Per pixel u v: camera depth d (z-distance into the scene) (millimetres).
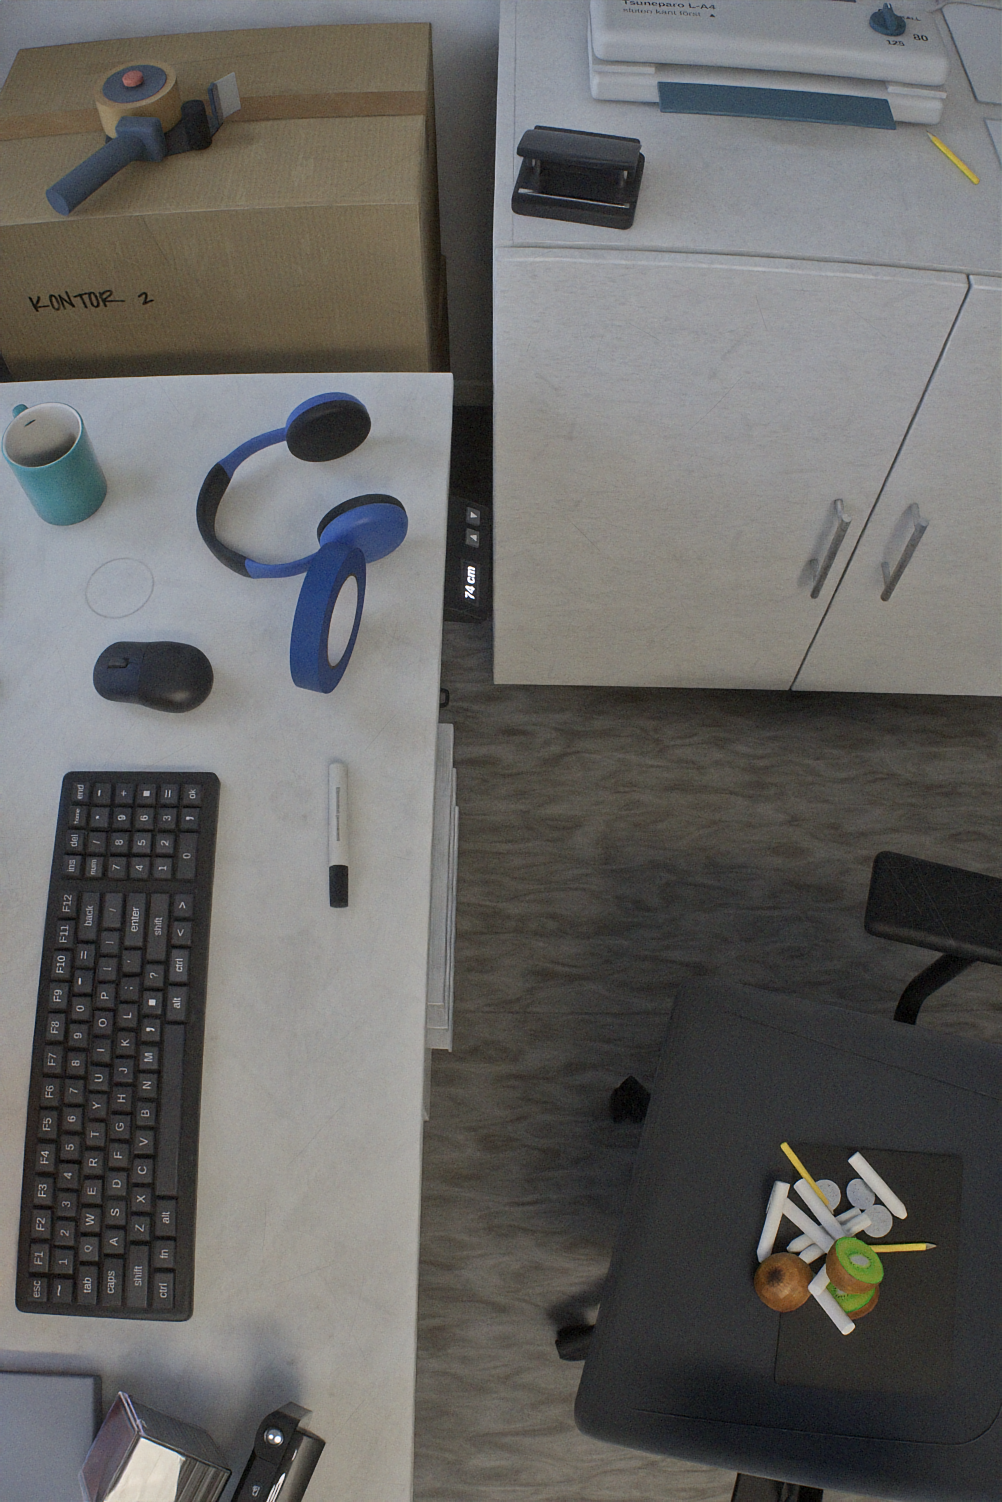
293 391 1188
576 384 1208
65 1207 847
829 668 1745
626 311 1110
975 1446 1026
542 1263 1538
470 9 1397
